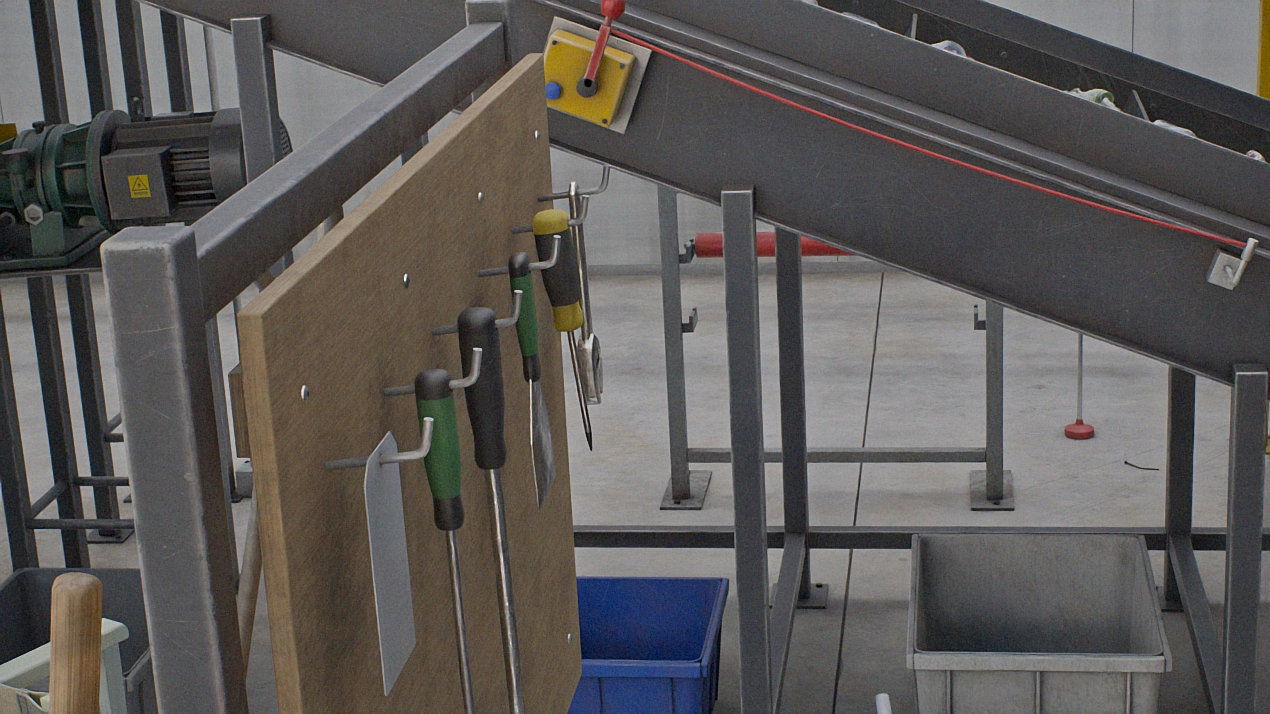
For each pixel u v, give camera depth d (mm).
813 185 3440
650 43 3407
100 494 5192
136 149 4392
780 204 3456
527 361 1710
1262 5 5113
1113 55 4142
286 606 1220
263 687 4388
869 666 4346
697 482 5380
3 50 7412
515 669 1621
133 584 4284
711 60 3368
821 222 3456
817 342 6504
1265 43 5137
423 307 1527
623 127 3412
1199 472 5301
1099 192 3370
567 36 3341
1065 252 3420
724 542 4656
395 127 1594
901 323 6653
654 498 5311
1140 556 4053
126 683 3805
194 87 7363
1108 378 6039
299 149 1446
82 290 5042
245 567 1599
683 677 3844
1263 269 3387
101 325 7074
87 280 5062
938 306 6813
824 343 6490
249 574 1599
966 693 3712
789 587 4342
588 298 1974
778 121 3417
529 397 1711
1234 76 6901
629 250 7333
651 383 6196
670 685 3859
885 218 3441
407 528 1478
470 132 1680
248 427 1191
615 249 7339
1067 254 3420
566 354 6510
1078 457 5443
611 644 4255
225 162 4358
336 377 1311
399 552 1323
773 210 3461
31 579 4311
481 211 1717
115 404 6250
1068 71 4155
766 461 5219
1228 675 3541
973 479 5307
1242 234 3375
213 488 1183
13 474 4584
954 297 6904
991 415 5106
